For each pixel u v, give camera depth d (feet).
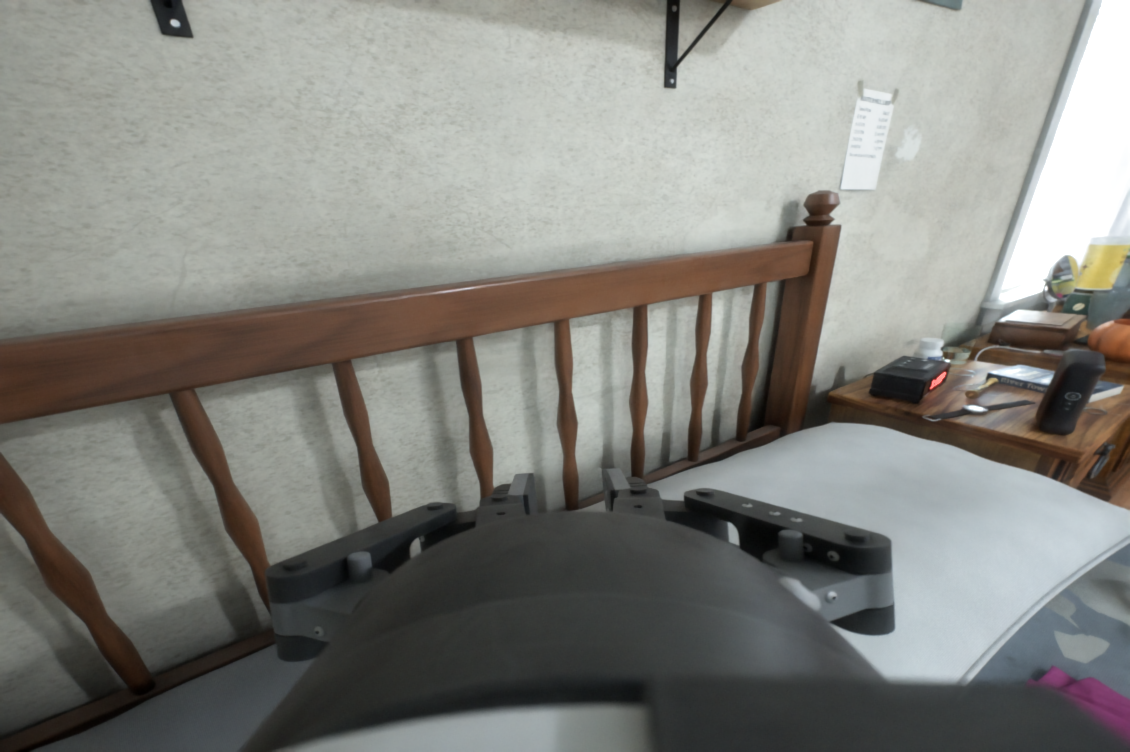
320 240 1.885
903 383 3.475
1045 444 2.908
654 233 2.771
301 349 1.770
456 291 2.012
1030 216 6.081
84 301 1.584
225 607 2.189
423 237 2.090
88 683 1.992
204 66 1.543
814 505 2.157
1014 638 1.951
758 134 2.938
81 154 1.466
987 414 3.282
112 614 1.950
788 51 2.836
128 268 1.613
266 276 1.831
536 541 0.221
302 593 0.380
